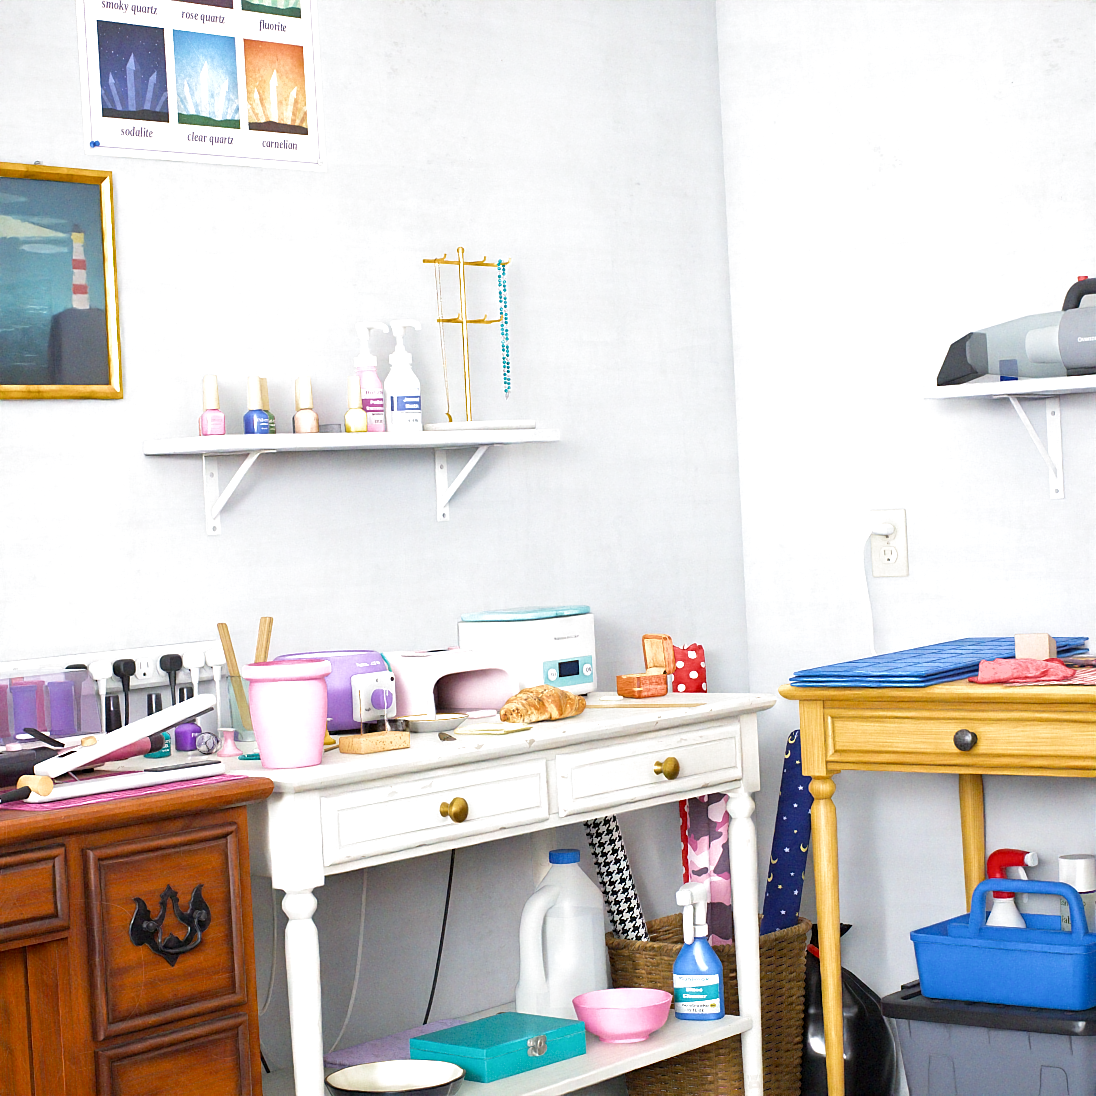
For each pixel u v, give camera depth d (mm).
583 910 3692
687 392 4381
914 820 4309
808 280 4388
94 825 2667
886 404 4303
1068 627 4112
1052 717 3551
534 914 3656
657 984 3969
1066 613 4113
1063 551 4111
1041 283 4111
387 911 3756
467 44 3947
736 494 4489
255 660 3359
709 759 3558
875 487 4325
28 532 3247
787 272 4413
